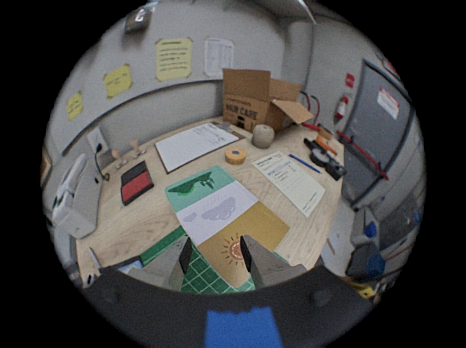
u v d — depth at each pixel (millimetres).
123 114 259
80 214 76
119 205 197
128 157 331
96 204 160
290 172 314
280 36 328
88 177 145
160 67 231
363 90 403
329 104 917
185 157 329
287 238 188
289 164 339
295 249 171
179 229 188
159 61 208
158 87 290
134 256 123
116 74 120
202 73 364
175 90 361
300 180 295
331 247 597
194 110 494
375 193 715
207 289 118
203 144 380
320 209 231
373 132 559
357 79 370
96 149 192
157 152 347
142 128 363
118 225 161
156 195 236
